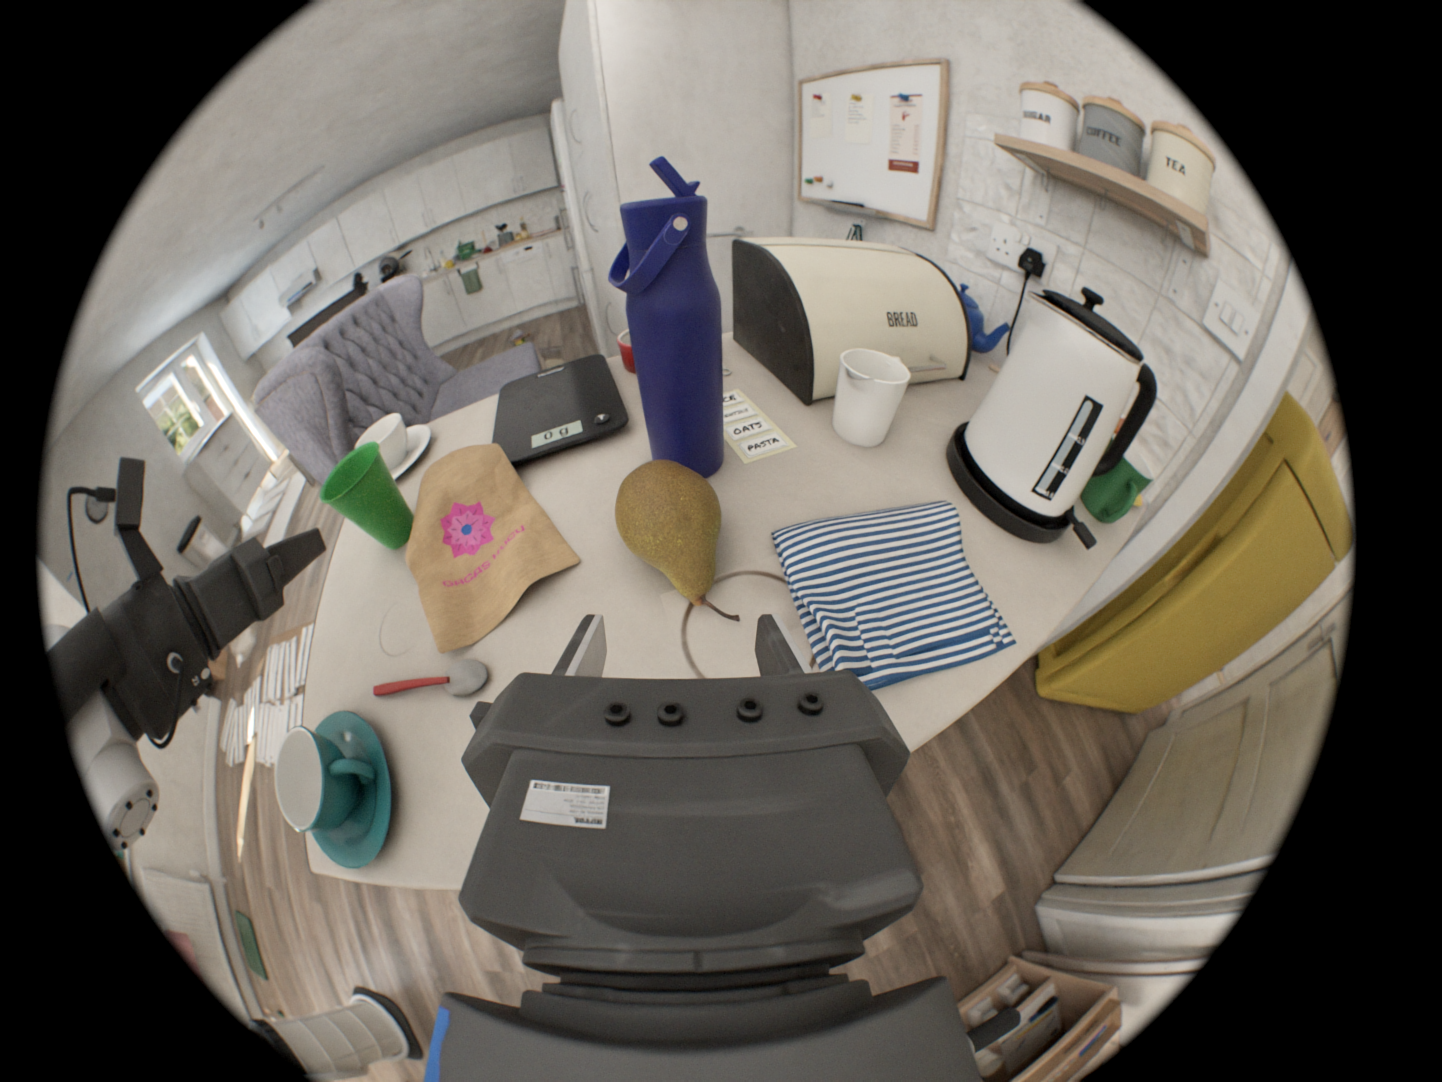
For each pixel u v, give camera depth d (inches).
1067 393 7.36
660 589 11.15
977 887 22.74
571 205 57.21
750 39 14.61
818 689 3.35
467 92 35.95
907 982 16.80
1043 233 11.49
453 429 18.05
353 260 79.01
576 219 60.26
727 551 11.83
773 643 5.14
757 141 26.78
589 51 14.25
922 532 10.74
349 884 22.04
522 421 16.22
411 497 14.83
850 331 14.76
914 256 16.64
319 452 23.21
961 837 27.61
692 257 7.74
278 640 46.71
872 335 15.10
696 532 9.69
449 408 52.28
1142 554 12.45
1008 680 38.41
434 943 20.22
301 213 45.99
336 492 10.47
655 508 9.45
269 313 67.39
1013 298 16.84
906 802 32.01
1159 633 17.53
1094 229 7.74
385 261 85.84
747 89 20.71
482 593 11.29
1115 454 8.91
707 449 12.72
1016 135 7.78
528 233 110.17
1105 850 14.84
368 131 28.54
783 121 24.70
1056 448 8.56
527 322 132.48
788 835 1.99
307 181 30.15
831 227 31.24
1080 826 22.07
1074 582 9.73
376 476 10.50
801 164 28.34
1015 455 10.08
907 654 8.90
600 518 13.01
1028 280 14.83
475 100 42.74
